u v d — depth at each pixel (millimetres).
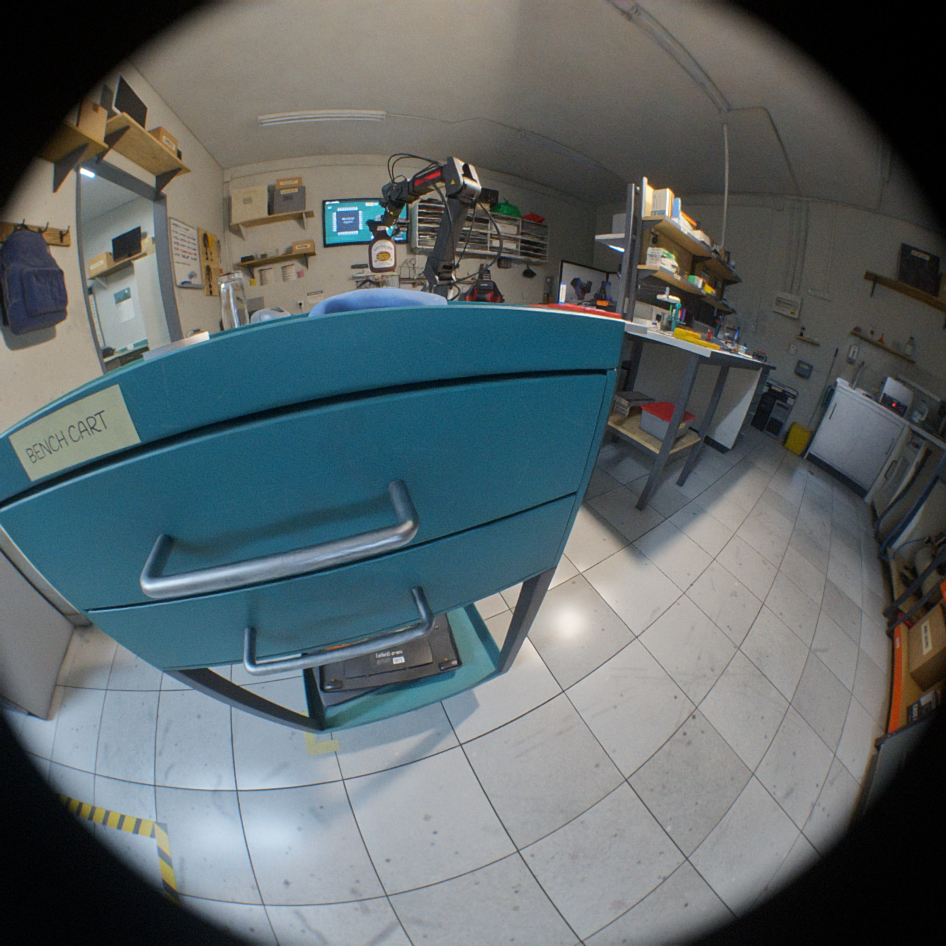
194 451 88
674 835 178
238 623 143
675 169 1700
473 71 883
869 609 400
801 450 1718
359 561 165
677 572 862
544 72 827
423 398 126
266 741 379
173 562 101
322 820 253
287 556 96
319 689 444
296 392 101
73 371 460
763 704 372
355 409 115
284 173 1847
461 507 174
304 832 215
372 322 101
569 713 513
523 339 134
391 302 245
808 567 730
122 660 364
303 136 1434
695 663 560
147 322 1254
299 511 126
